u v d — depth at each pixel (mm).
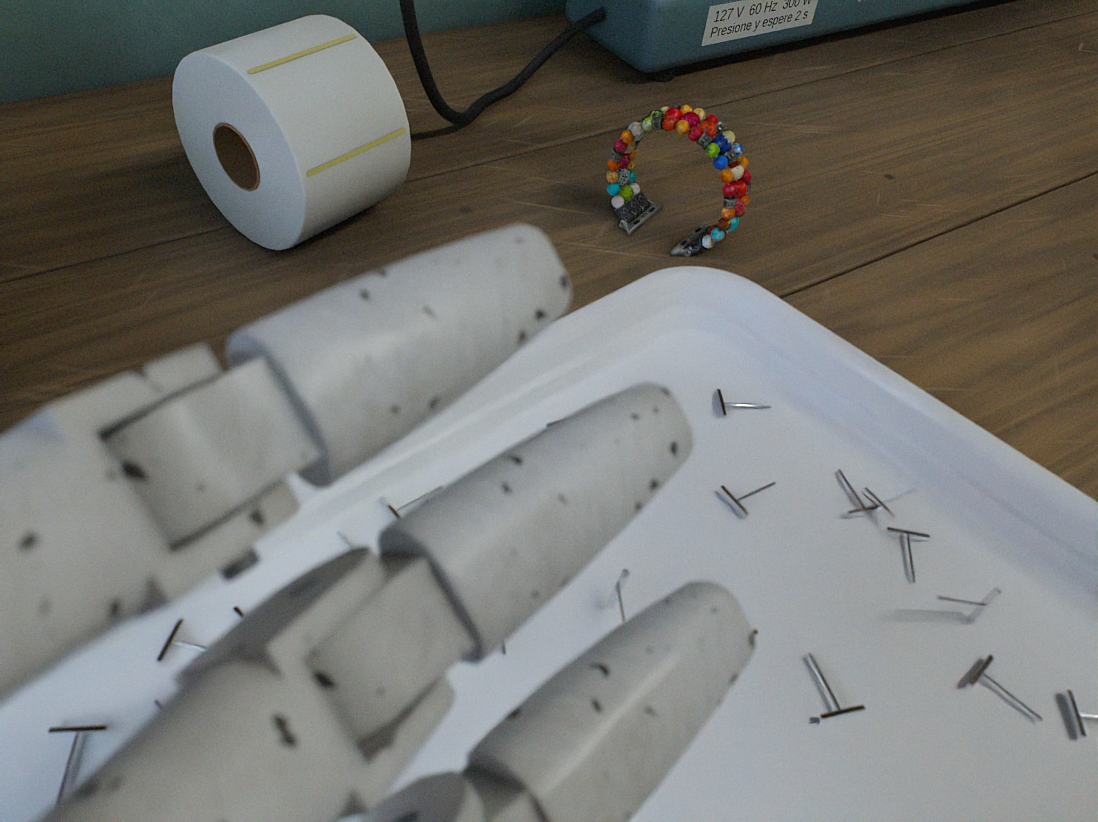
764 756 143
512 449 81
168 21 449
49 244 347
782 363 207
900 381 191
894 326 357
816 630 161
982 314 369
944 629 164
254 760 54
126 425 57
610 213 400
